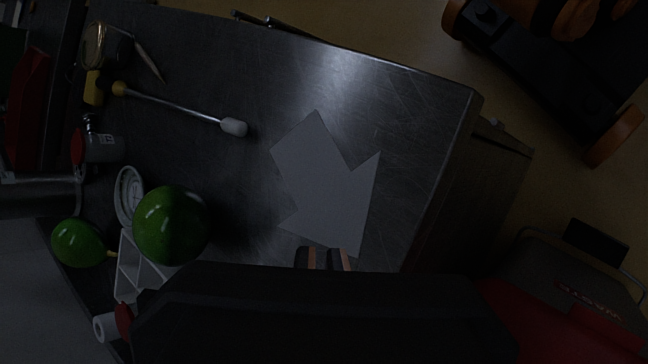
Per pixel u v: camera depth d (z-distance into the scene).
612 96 0.720
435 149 0.292
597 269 0.905
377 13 1.280
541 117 0.990
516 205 1.046
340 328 0.094
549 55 0.806
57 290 0.709
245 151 0.413
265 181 0.397
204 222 0.397
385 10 1.261
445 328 0.094
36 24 0.901
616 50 0.723
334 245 0.349
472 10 0.891
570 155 0.946
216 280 0.109
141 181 0.508
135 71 0.556
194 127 0.465
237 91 0.418
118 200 0.560
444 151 0.287
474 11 0.888
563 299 0.544
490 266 1.096
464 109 0.276
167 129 0.502
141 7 0.548
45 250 0.808
